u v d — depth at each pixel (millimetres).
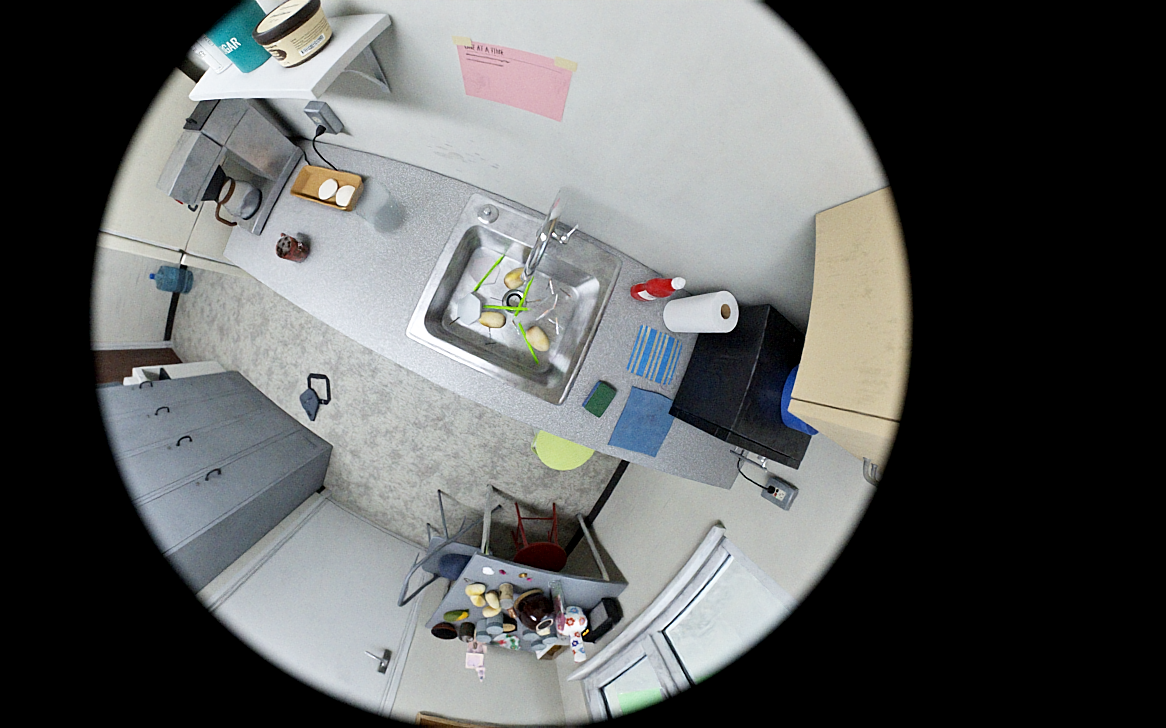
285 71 233
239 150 531
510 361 939
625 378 773
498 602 842
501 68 325
